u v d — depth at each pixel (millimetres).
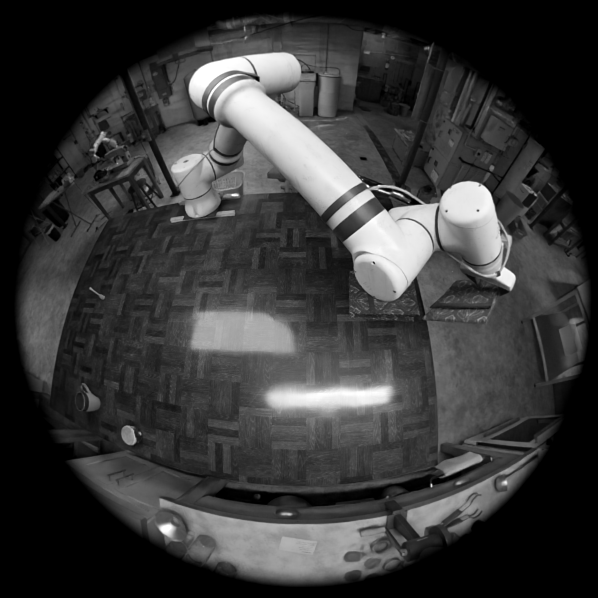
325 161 298
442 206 293
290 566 361
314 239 929
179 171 724
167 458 530
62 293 1801
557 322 1419
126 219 1043
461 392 1420
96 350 684
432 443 564
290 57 317
